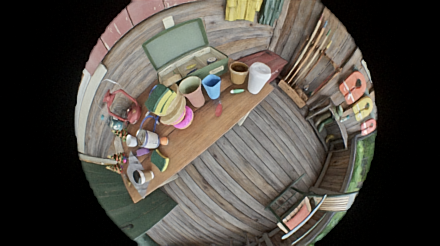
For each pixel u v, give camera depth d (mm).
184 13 207
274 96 1275
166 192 790
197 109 382
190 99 315
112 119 223
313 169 842
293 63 950
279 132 1084
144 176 208
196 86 325
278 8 262
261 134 1081
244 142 1052
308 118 1059
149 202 420
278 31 702
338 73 318
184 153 318
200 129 351
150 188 244
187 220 631
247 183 880
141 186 236
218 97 400
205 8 235
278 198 727
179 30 273
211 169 946
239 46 779
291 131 1083
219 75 444
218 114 367
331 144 874
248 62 910
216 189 858
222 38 574
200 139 338
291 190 780
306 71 878
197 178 902
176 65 362
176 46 343
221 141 1058
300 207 373
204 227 598
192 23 275
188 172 924
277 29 682
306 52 623
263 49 1079
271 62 939
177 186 845
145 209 284
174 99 253
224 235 527
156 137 312
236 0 186
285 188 808
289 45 801
